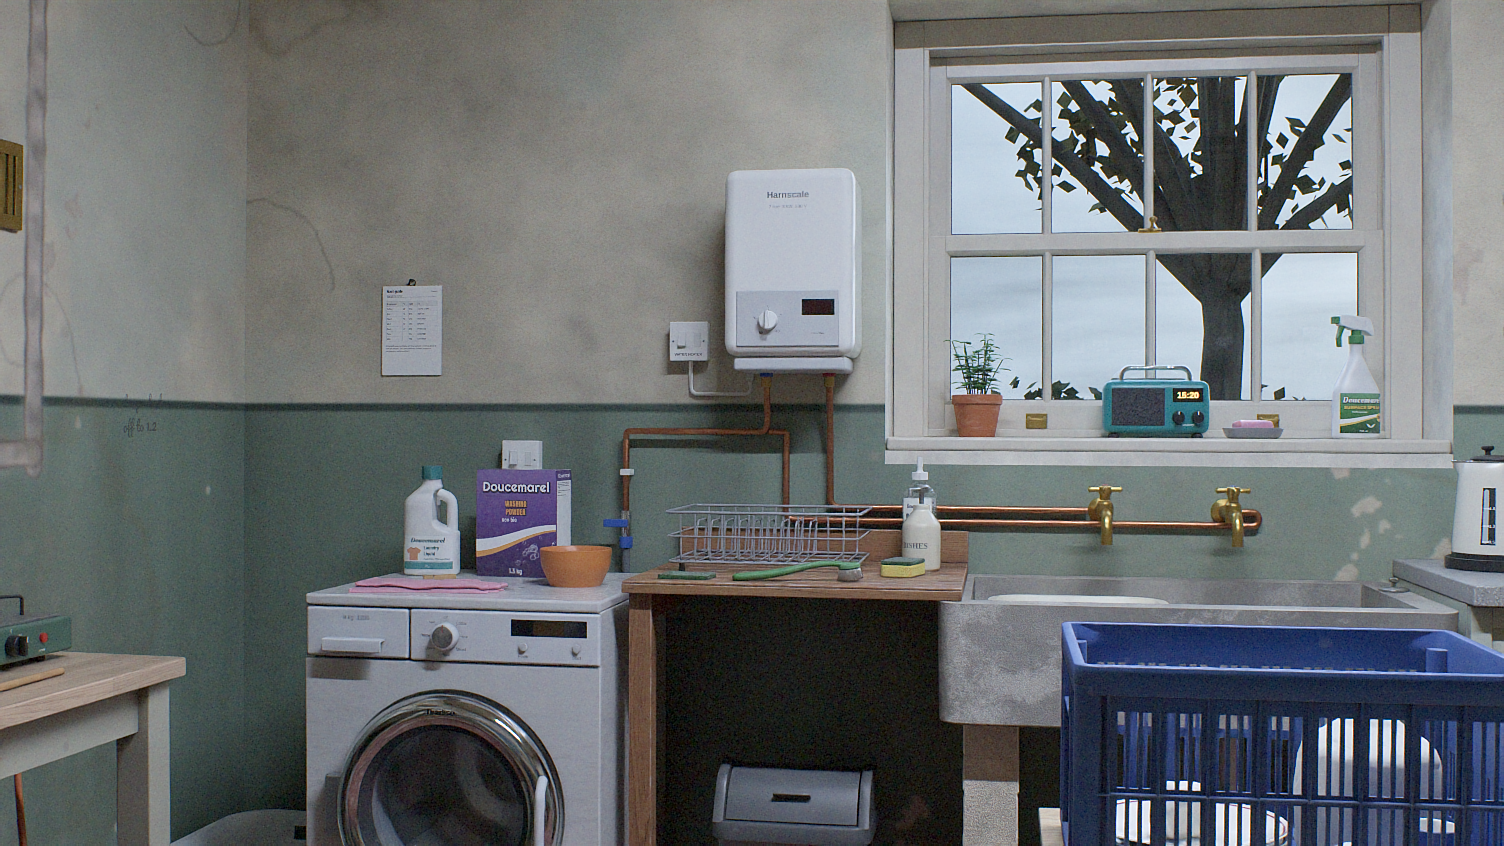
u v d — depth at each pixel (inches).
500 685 109.37
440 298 134.91
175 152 126.50
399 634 110.63
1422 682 48.09
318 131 137.36
